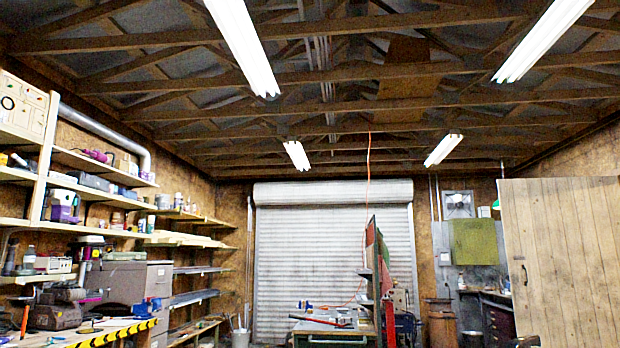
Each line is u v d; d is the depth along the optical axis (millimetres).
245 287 5856
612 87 3154
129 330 2433
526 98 3221
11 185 2480
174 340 3849
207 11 2369
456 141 4053
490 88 3907
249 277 5884
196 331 4319
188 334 4150
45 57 2775
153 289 3079
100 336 2153
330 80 2832
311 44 3599
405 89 3177
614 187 3362
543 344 3175
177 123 4266
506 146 5281
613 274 3212
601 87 3165
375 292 2257
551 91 3208
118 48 2412
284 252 5877
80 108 3133
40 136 2364
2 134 2182
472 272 5499
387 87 3138
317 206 5982
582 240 3306
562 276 3267
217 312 5822
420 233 5717
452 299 5156
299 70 4124
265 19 3015
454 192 5789
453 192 5790
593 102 3698
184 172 5089
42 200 2362
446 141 3995
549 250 3328
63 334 2181
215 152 4788
